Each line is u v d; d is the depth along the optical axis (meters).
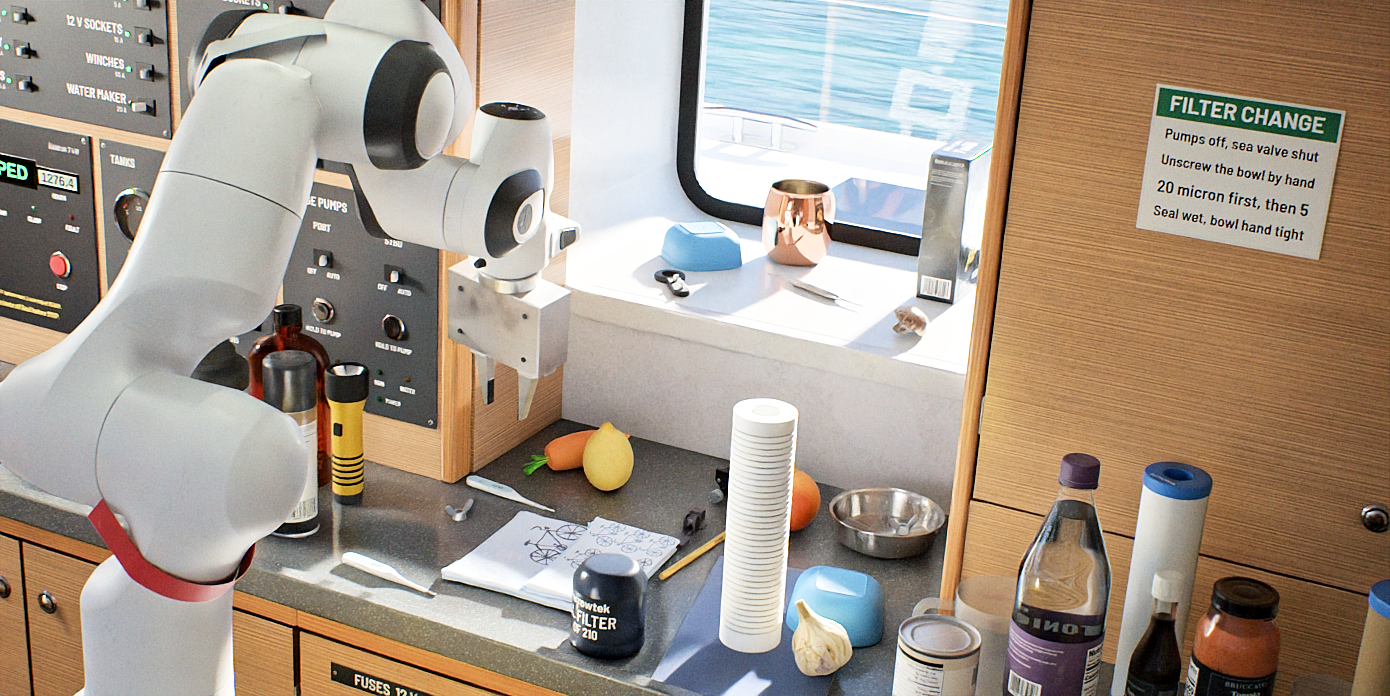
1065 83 1.712
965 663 1.649
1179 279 1.719
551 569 1.951
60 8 2.224
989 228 1.783
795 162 3.542
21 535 2.085
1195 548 1.706
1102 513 1.822
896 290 2.385
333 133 1.449
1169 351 1.744
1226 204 1.678
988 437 1.852
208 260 1.336
